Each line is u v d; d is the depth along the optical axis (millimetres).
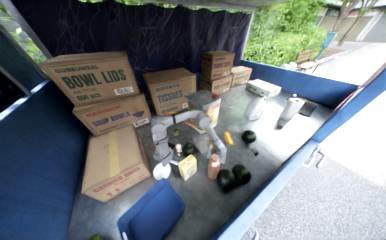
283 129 1074
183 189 681
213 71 1376
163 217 575
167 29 1204
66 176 656
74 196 655
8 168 428
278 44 4327
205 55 1367
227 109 1357
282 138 987
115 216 586
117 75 795
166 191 668
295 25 5168
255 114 1135
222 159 820
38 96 686
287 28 4913
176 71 1247
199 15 1317
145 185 701
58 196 567
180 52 1437
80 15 861
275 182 421
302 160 489
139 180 699
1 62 661
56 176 598
